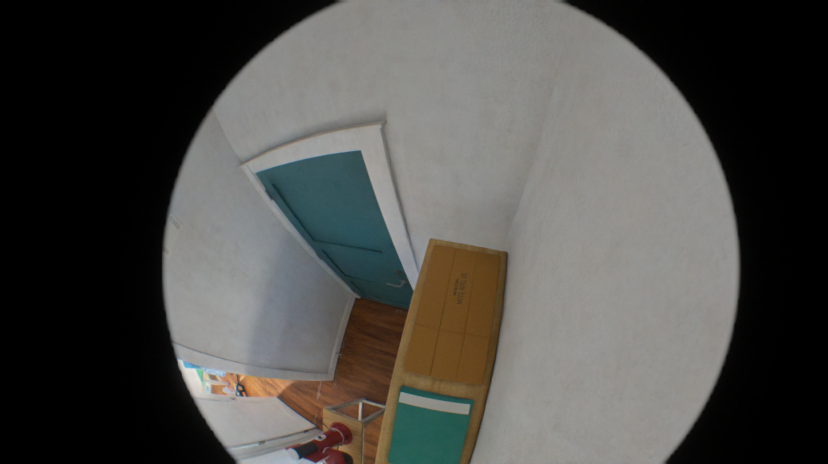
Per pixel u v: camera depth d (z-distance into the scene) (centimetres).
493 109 37.6
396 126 46.2
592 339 15.3
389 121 44.6
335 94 34.1
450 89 34.3
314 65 22.8
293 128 42.8
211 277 47.8
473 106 38.0
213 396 51.4
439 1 11.0
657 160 7.1
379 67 28.2
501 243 87.9
